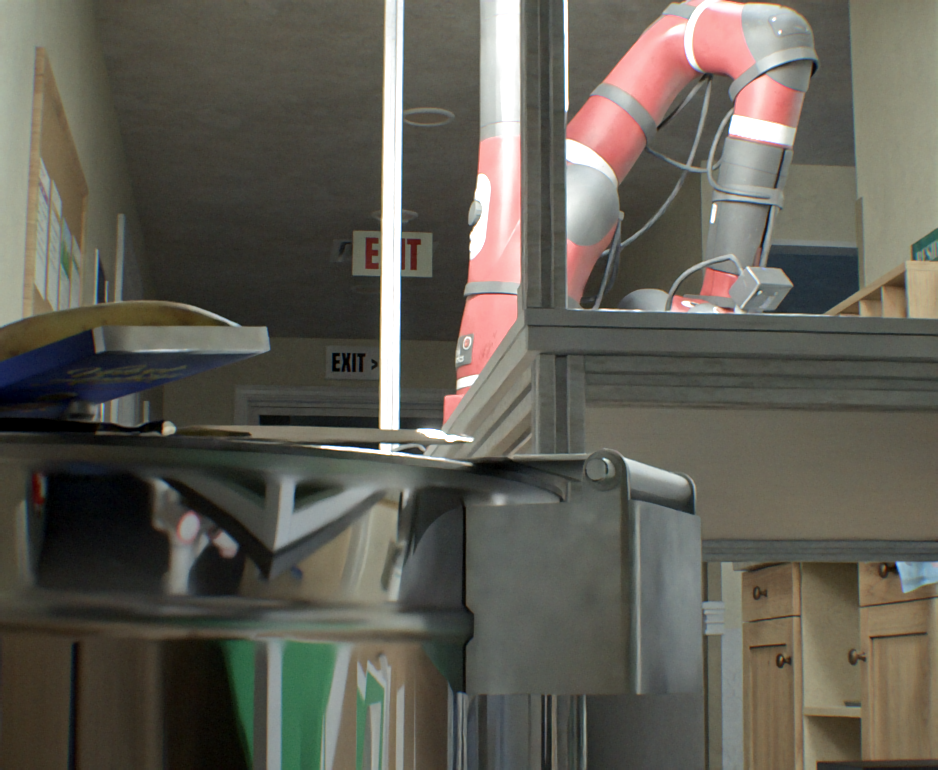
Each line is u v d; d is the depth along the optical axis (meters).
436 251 8.551
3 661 0.688
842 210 7.093
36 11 4.024
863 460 2.007
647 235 7.986
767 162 2.566
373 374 10.662
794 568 4.368
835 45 5.754
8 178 3.663
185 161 7.056
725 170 2.592
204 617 0.704
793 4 5.405
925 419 1.694
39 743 0.684
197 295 9.507
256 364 10.626
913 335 1.378
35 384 0.724
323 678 0.728
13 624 0.687
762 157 2.563
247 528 0.720
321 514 0.737
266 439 0.732
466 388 2.302
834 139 6.765
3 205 3.601
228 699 0.707
